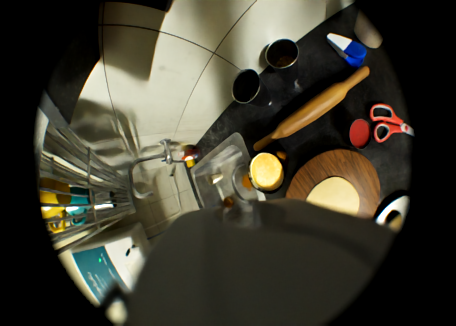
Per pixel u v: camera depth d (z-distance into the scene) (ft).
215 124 1.362
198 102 0.886
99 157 0.645
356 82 0.187
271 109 0.776
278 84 0.672
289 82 0.595
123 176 1.452
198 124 1.273
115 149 0.759
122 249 0.650
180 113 0.911
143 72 0.373
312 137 0.566
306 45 0.384
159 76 0.461
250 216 1.637
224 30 0.343
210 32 0.337
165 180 2.149
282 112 0.710
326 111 0.407
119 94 0.373
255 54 0.556
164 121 0.893
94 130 0.391
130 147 0.917
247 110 0.958
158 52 0.323
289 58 0.457
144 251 0.882
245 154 1.068
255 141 0.958
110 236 0.634
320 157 0.466
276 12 0.233
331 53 0.270
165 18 0.183
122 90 0.369
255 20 0.297
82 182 0.646
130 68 0.299
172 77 0.520
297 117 0.536
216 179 2.226
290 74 0.469
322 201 0.450
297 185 0.607
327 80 0.377
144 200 1.661
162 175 2.141
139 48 0.243
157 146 1.267
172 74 0.499
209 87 0.762
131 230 0.914
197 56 0.459
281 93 0.676
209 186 2.405
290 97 0.630
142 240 1.010
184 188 2.389
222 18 0.272
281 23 0.302
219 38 0.387
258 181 0.614
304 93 0.540
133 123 0.663
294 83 0.574
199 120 1.194
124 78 0.319
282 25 0.315
